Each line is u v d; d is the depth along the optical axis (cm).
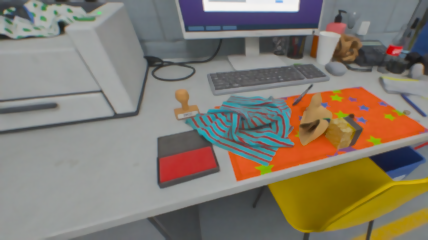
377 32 107.5
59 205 29.5
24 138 40.0
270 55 84.2
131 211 29.4
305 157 39.8
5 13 42.8
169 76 65.9
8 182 32.1
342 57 83.0
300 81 65.2
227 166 37.0
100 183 32.8
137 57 57.4
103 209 29.4
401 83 69.0
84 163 35.9
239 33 67.1
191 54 82.3
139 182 33.3
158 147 39.2
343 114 52.9
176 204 31.3
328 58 79.8
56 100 38.7
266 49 92.1
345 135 39.0
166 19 71.3
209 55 85.0
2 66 33.2
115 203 30.2
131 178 33.9
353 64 84.4
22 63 33.9
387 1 96.7
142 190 32.2
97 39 35.2
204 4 58.6
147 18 69.3
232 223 102.6
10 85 35.3
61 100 39.0
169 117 48.1
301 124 43.7
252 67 72.7
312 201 64.4
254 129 45.6
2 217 27.7
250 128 43.8
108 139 41.0
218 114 46.5
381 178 71.3
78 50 35.3
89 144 39.6
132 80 48.6
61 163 35.6
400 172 86.3
